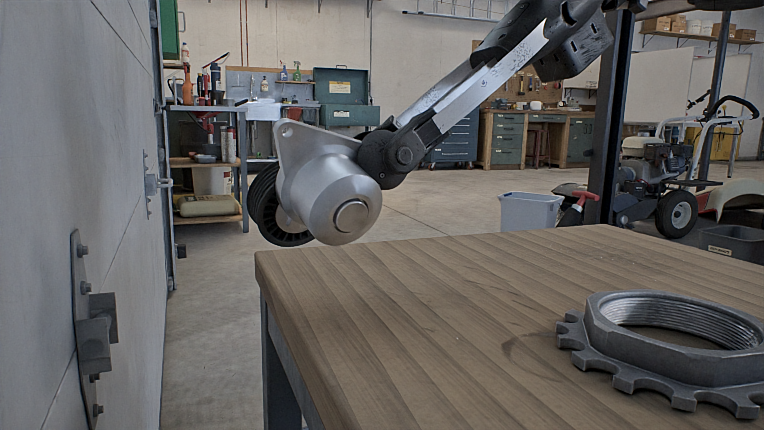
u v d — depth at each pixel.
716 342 0.312
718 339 0.309
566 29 0.355
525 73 8.029
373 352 0.293
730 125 7.033
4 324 0.243
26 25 0.305
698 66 7.622
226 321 1.926
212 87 3.483
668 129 8.907
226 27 6.323
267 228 0.345
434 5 7.134
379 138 0.320
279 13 6.526
